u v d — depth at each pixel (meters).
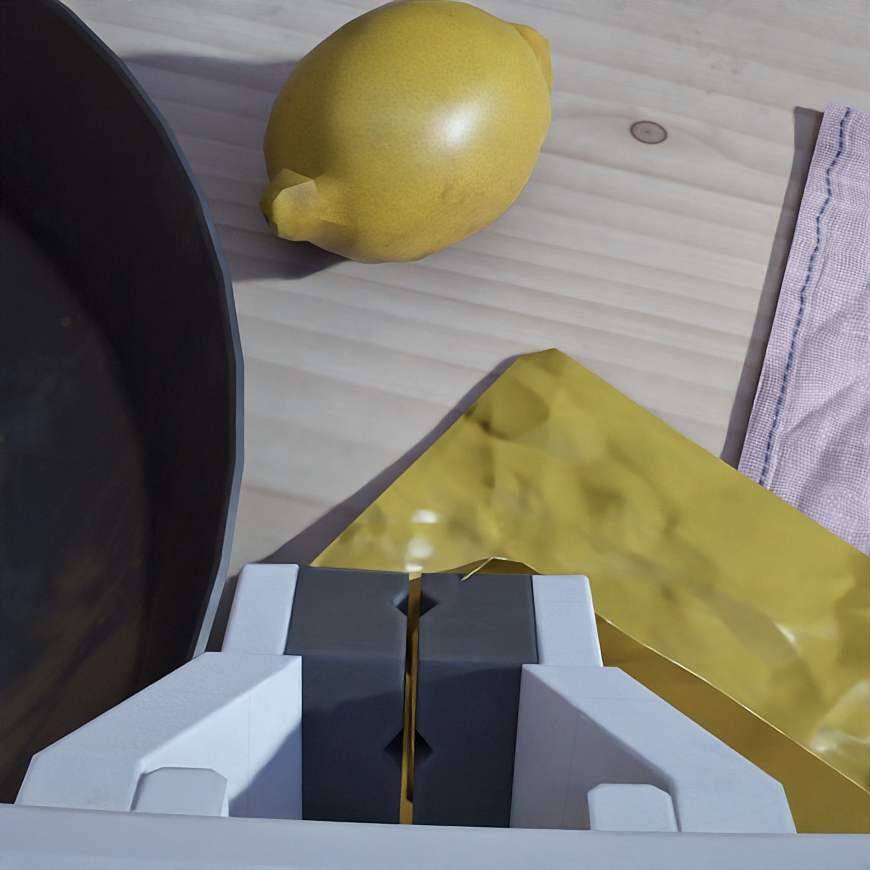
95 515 0.286
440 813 0.128
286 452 0.301
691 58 0.358
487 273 0.324
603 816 0.102
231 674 0.118
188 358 0.262
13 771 0.262
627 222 0.333
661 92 0.352
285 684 0.120
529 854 0.087
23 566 0.282
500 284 0.323
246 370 0.309
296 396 0.307
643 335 0.319
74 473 0.291
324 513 0.295
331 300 0.319
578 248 0.329
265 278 0.321
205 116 0.341
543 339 0.317
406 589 0.132
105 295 0.296
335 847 0.087
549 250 0.328
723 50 0.360
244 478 0.297
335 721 0.124
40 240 0.310
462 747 0.125
